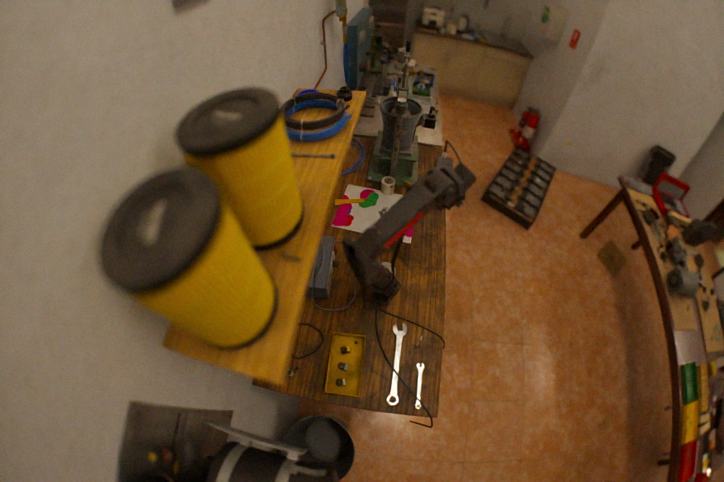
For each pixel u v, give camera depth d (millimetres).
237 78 509
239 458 467
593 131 2173
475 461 1332
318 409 1511
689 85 1206
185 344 409
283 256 493
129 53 233
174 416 421
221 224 255
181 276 221
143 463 308
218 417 597
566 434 1360
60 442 157
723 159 1644
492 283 1972
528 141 2726
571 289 1941
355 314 962
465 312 1854
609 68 1584
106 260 211
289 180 436
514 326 1793
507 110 3341
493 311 1856
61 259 206
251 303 360
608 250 2149
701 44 779
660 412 1286
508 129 3073
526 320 1815
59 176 188
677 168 2028
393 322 949
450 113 3172
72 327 221
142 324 358
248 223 435
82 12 129
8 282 127
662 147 1908
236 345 397
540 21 2078
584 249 2152
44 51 107
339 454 1362
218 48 415
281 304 456
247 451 499
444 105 3273
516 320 1817
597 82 1746
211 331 324
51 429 150
